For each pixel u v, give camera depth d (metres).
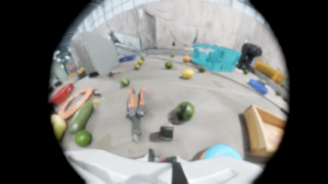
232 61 0.429
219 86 0.304
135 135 0.133
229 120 0.160
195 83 0.321
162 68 0.495
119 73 0.458
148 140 0.133
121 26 2.174
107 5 1.386
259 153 0.056
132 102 0.193
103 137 0.122
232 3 0.931
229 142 0.114
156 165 0.056
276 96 0.225
